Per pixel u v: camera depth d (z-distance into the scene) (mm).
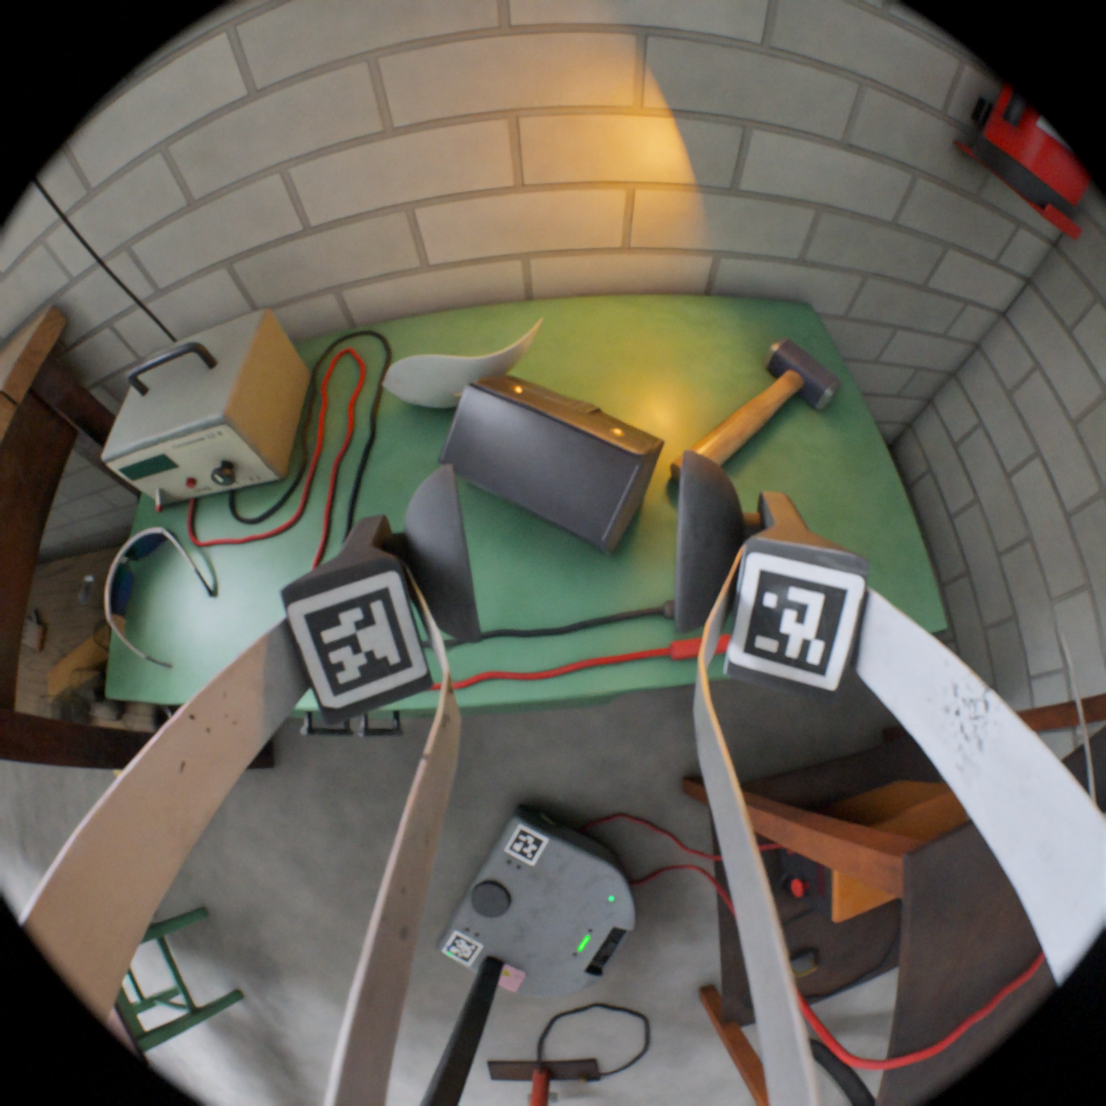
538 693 382
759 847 681
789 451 467
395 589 68
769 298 577
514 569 423
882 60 200
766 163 370
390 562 67
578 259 514
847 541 427
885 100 249
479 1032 409
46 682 741
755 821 507
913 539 427
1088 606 427
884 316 586
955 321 566
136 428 351
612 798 894
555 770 918
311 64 214
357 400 504
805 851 371
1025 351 492
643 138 354
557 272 532
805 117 302
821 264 507
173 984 621
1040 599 544
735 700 961
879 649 53
